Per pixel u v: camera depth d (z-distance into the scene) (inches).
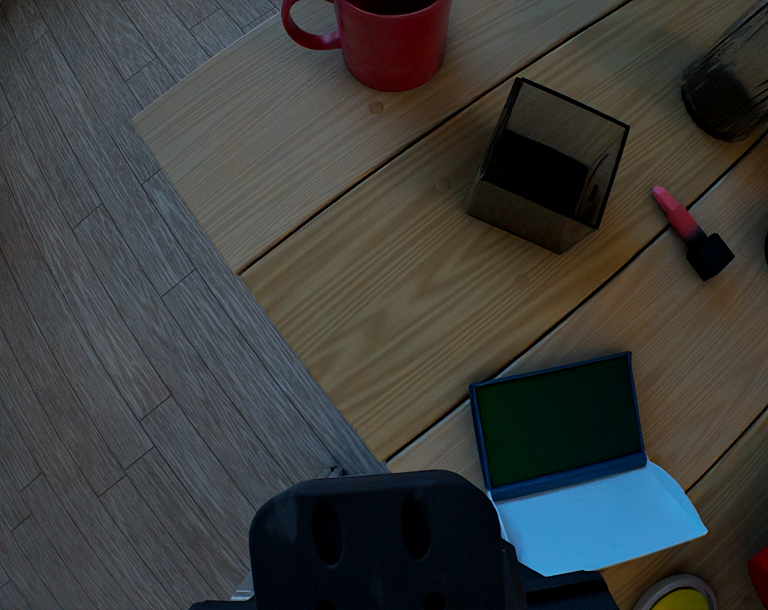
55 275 44.82
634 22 15.69
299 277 14.86
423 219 14.99
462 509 3.63
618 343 14.50
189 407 43.33
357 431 14.38
